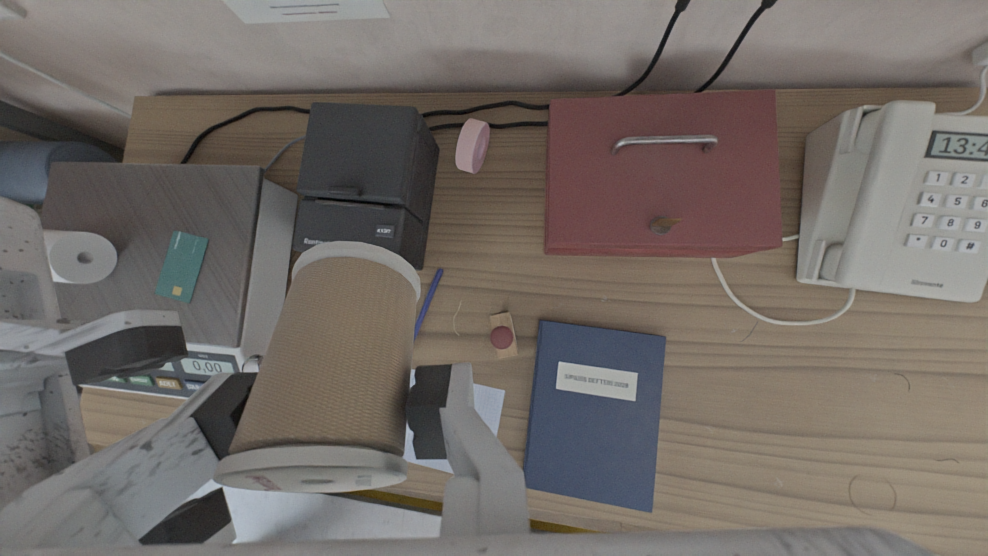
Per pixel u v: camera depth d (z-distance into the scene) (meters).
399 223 0.397
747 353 0.434
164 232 0.440
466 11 0.399
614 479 0.422
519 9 0.391
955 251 0.389
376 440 0.072
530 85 0.522
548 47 0.444
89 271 0.418
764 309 0.437
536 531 0.623
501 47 0.450
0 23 0.473
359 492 0.691
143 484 0.071
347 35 0.449
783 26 0.388
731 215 0.368
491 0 0.382
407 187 0.398
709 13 0.378
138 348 0.089
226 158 0.561
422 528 0.641
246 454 0.063
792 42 0.408
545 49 0.448
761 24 0.387
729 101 0.381
